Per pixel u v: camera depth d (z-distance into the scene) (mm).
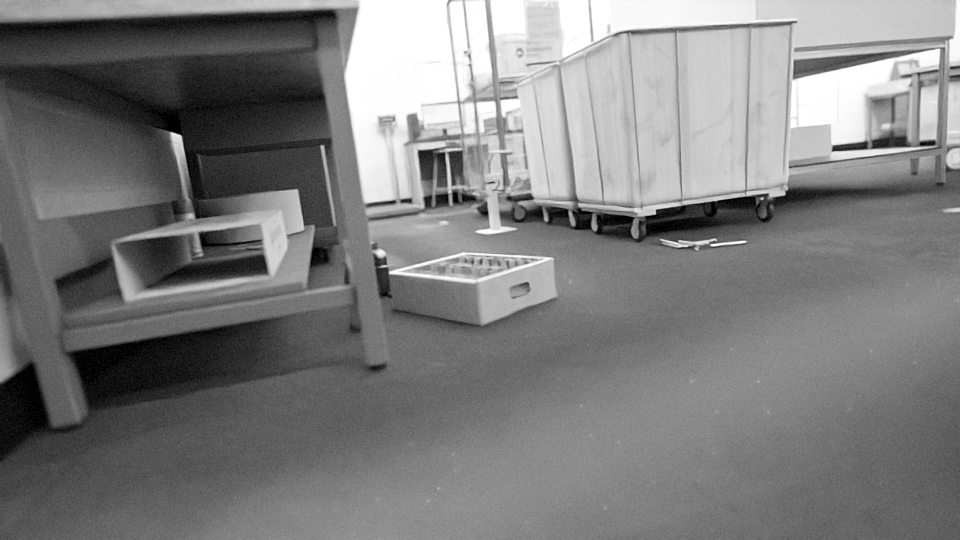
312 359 1405
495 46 3573
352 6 1100
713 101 2436
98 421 1159
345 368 1311
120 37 1056
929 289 1404
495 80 3611
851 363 1028
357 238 1212
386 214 5396
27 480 938
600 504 703
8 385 1081
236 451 957
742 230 2556
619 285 1801
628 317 1455
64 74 1347
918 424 802
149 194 2161
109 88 1608
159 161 2368
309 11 1095
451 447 887
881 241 2007
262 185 2813
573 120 2841
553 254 2492
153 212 1858
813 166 3060
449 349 1362
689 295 1595
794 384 970
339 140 1173
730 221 2859
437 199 6588
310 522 734
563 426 914
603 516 679
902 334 1137
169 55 1081
